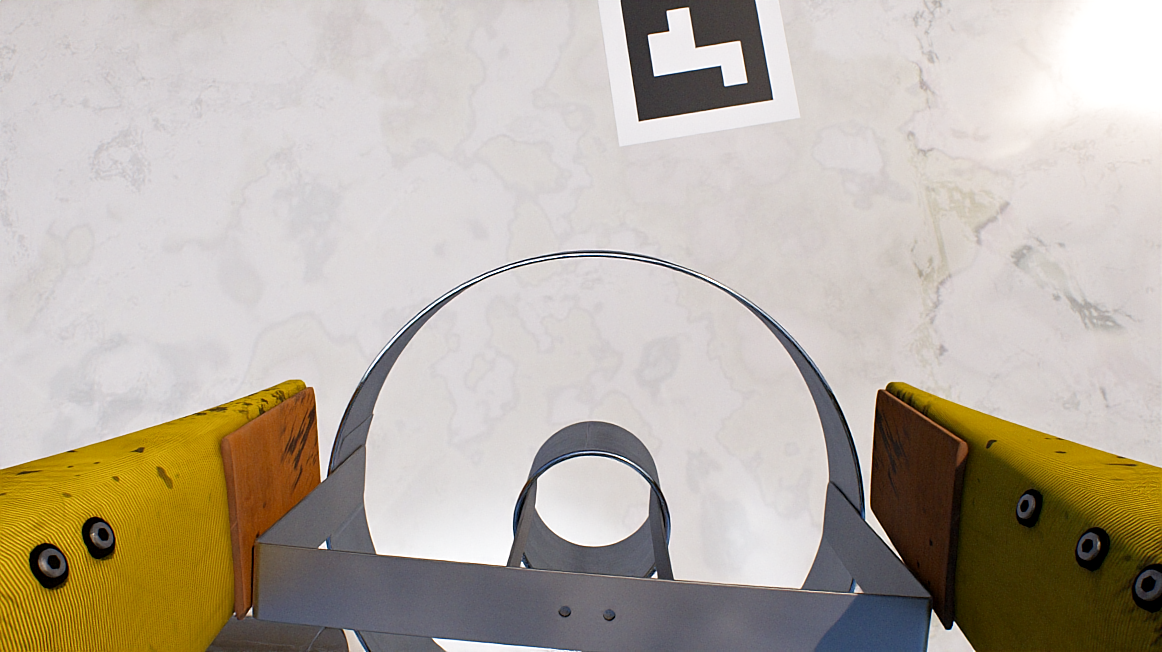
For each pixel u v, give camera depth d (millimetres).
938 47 428
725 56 438
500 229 434
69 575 72
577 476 411
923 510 107
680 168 431
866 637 101
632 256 127
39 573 68
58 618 70
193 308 442
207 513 96
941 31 430
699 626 101
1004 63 424
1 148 467
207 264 446
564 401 418
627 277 424
